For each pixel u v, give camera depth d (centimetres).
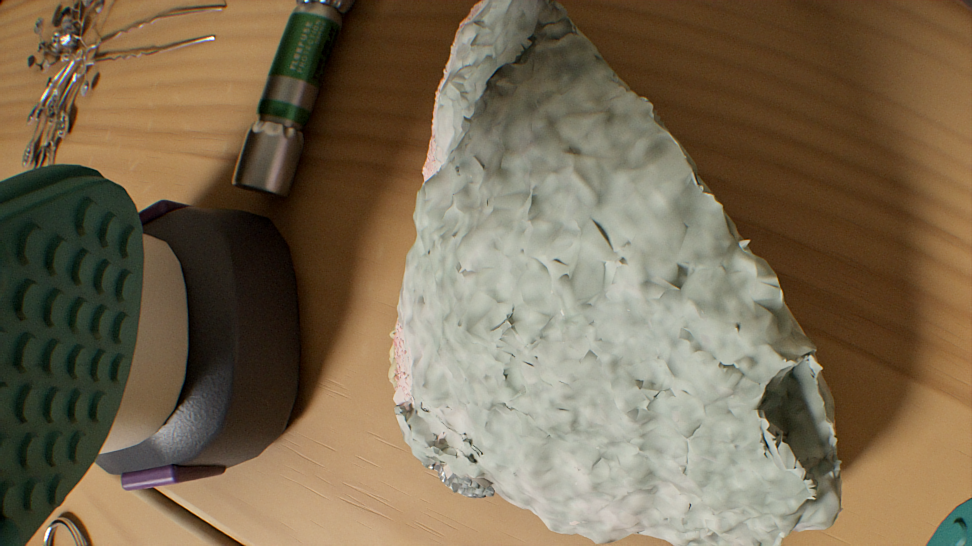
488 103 8.0
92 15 14.9
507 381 8.9
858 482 10.8
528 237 7.9
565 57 7.3
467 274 8.4
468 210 8.4
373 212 12.7
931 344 10.1
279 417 13.0
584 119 7.4
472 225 8.3
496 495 12.6
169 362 10.5
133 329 6.2
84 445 5.6
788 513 8.6
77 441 5.4
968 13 8.8
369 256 12.8
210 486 14.7
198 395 11.3
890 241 10.1
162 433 11.5
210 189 13.8
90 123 15.1
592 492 9.6
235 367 11.5
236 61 13.3
